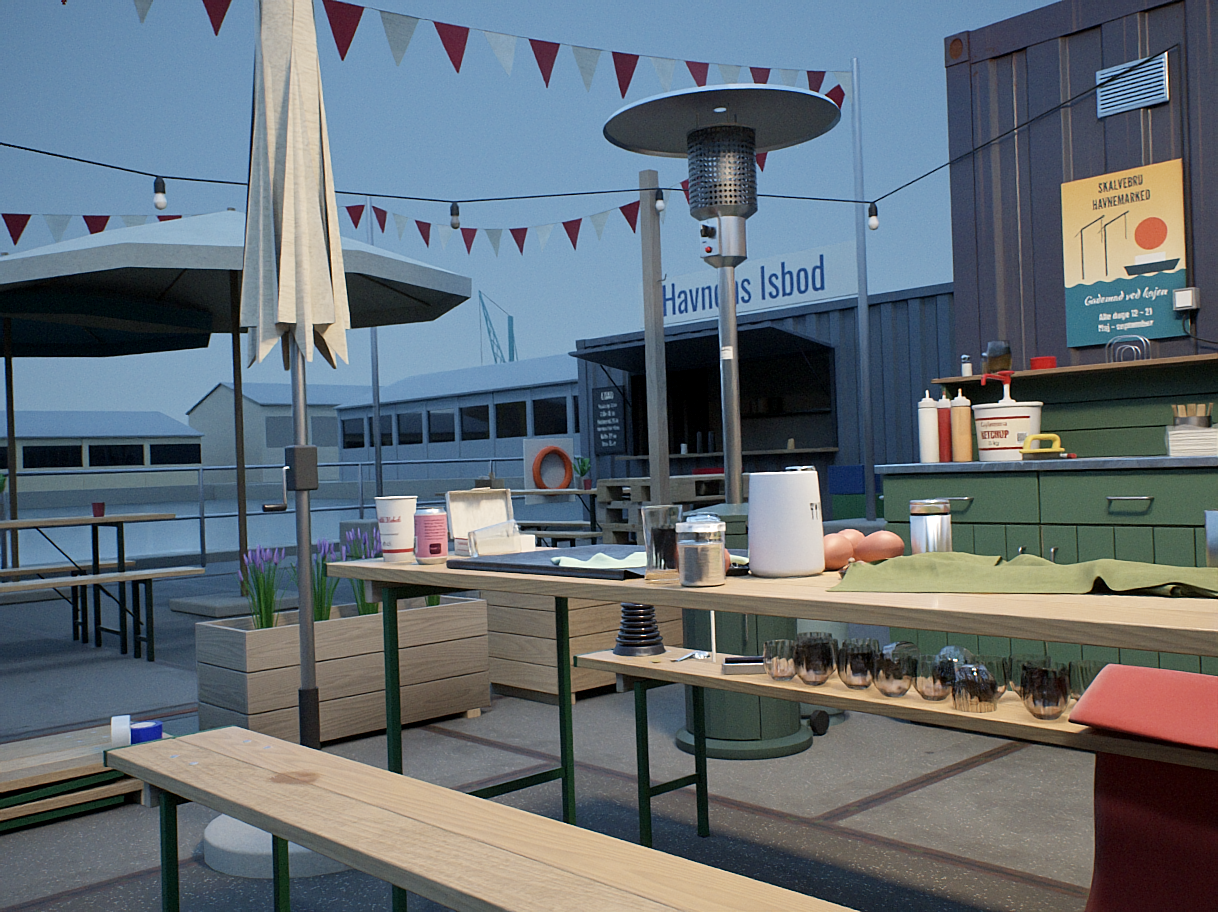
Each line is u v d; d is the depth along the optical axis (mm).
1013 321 4396
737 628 3730
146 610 6190
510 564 2080
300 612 3036
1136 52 4031
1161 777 1953
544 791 3423
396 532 2429
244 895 2673
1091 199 4150
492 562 2120
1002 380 4037
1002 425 3962
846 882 2611
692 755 3778
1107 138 4108
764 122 4062
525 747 3968
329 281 2982
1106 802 2001
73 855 3015
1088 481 3593
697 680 2657
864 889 2566
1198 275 3896
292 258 2960
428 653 4350
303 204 2967
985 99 4443
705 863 2764
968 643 3903
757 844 2886
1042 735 2043
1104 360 4148
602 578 1899
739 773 3542
